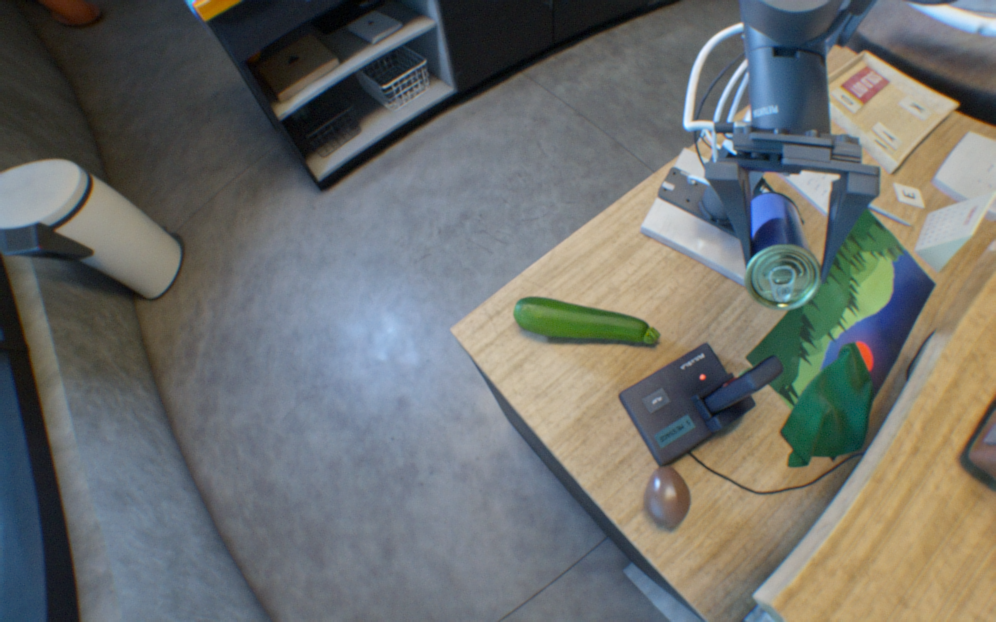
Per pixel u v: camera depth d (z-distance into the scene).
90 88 2.254
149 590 0.825
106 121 2.113
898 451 0.187
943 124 0.773
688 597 0.499
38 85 1.978
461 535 1.226
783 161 0.214
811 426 0.550
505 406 0.794
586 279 0.665
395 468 1.304
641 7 2.008
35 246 1.020
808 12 0.151
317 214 1.650
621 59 1.883
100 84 2.266
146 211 1.776
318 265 1.567
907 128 0.762
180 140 1.946
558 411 0.600
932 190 0.706
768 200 0.336
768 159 0.281
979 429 0.187
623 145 1.685
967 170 0.705
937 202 0.695
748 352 0.613
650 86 1.808
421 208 1.624
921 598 0.161
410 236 1.584
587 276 0.667
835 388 0.574
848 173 0.193
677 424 0.563
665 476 0.514
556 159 1.672
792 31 0.174
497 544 1.213
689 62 1.873
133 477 1.004
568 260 0.678
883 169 0.728
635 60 1.879
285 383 1.414
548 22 1.663
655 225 0.672
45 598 0.745
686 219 0.673
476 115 1.780
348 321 1.481
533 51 1.761
